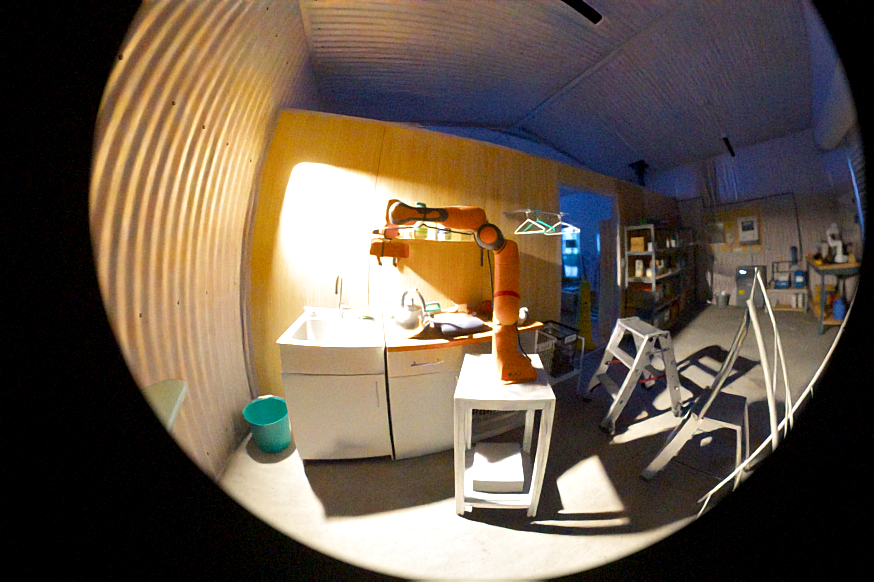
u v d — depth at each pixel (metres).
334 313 1.293
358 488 0.570
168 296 0.428
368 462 0.764
